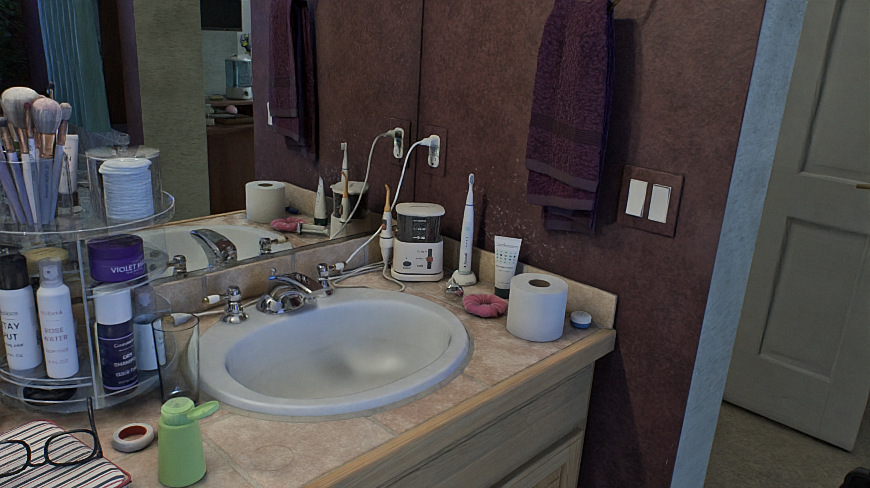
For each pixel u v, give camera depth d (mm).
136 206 923
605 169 1294
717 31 1102
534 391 1163
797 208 2357
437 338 1324
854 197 2228
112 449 893
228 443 920
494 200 1504
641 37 1195
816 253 2345
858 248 2255
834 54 2199
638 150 1239
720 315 1271
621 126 1254
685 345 1245
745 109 1096
